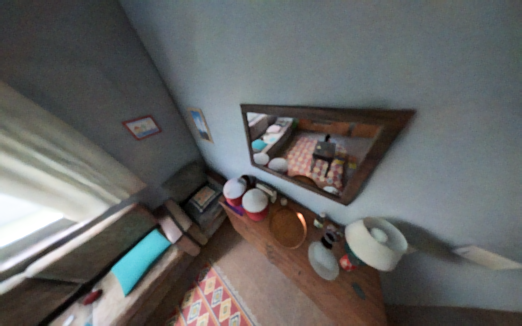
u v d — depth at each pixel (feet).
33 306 3.596
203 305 4.333
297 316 3.916
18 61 2.961
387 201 2.149
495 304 2.187
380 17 1.268
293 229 3.207
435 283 2.533
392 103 1.500
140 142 4.565
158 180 5.366
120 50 3.782
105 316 3.589
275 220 3.444
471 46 1.150
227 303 4.276
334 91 1.735
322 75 1.719
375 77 1.464
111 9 3.577
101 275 4.549
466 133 1.375
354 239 2.278
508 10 1.053
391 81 1.420
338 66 1.583
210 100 3.565
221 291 4.505
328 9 1.411
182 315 4.261
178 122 5.418
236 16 1.986
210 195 5.749
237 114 3.193
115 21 3.646
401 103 1.466
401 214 2.143
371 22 1.305
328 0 1.384
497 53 1.129
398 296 3.348
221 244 5.663
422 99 1.382
